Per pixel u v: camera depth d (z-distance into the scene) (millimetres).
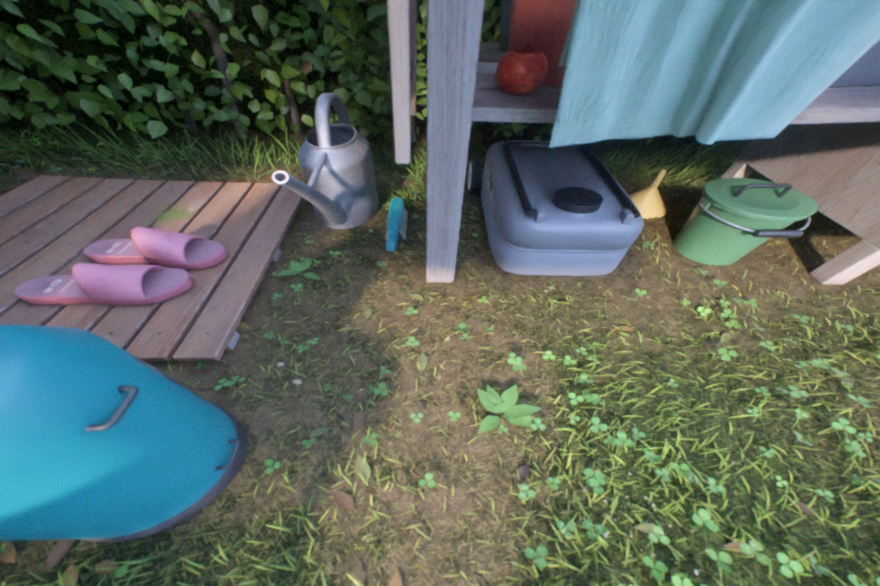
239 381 606
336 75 1306
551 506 506
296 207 993
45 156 1229
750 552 461
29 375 282
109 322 675
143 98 1423
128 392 337
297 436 566
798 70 413
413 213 1050
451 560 455
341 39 1049
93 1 1037
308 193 686
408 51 445
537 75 529
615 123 471
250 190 1049
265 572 448
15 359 285
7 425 267
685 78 435
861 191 807
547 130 1346
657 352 707
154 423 366
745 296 833
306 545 466
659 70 410
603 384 651
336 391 625
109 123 1460
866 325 778
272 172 1213
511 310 779
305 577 445
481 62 708
